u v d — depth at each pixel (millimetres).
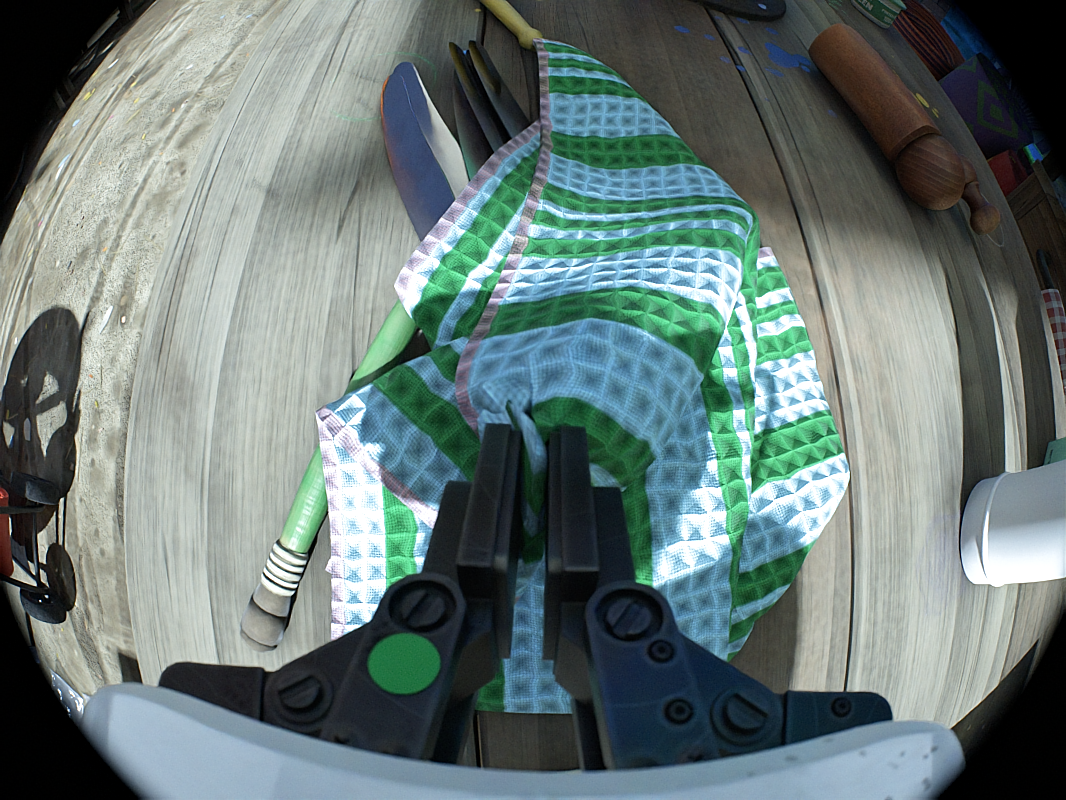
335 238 186
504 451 87
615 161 195
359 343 175
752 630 159
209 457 158
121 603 759
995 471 187
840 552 169
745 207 163
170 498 152
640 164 191
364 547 148
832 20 295
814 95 244
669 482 141
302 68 214
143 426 158
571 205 173
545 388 102
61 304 928
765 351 179
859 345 194
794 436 165
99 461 842
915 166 198
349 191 192
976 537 160
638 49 234
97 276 962
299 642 145
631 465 117
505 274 153
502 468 82
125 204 1028
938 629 161
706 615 131
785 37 264
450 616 59
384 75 213
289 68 214
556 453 89
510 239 165
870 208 220
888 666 156
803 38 269
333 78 212
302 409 167
